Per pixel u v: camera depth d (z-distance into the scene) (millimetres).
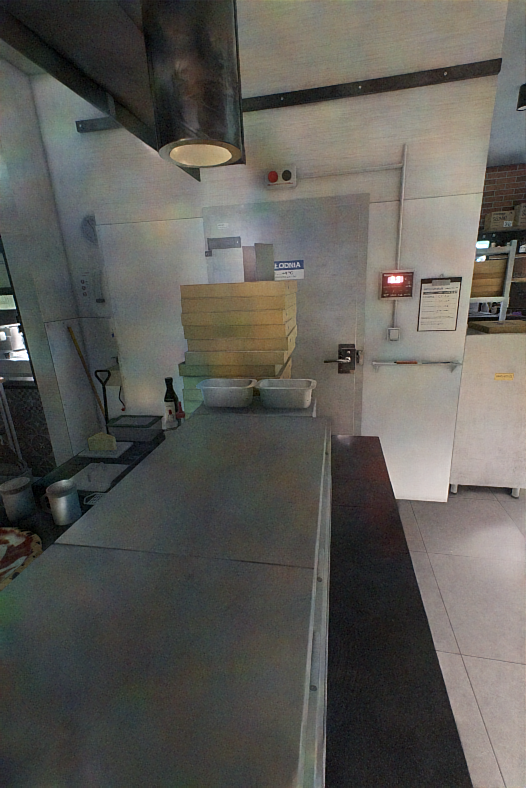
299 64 1998
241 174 2204
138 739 299
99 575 468
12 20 575
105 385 2965
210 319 1133
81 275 2995
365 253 2199
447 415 2396
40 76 2617
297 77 2016
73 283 3029
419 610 714
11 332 3474
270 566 468
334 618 704
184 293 1128
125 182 2341
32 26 599
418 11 1850
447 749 509
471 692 1416
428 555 2094
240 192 2234
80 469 1333
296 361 2429
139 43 645
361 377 2422
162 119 399
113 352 3145
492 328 2317
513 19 2288
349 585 777
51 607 425
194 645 372
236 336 1134
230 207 2262
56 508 1003
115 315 2618
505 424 2423
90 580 461
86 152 2332
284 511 578
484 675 1472
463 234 2083
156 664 356
